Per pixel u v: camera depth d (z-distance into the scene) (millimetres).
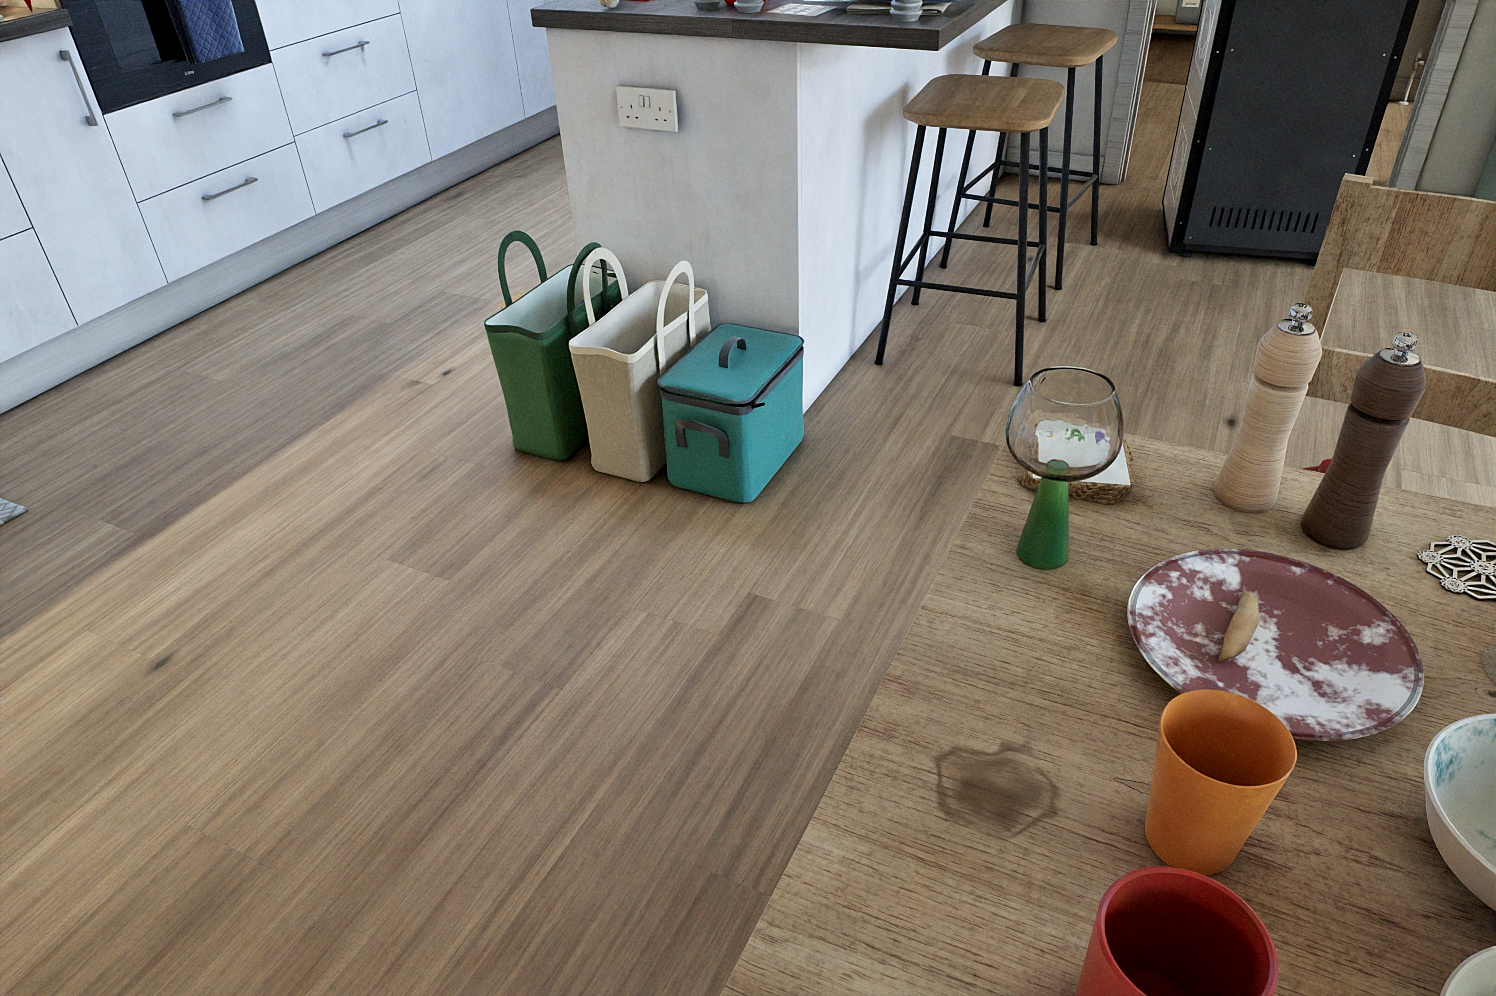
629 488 2288
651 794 1602
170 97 2851
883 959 582
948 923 598
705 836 1534
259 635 1942
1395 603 801
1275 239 3045
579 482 2316
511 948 1399
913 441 2395
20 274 2600
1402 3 2615
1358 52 2706
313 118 3306
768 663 1825
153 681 1852
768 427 2197
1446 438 2312
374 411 2620
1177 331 2790
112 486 2388
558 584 2028
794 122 2079
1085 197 3656
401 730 1732
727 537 2128
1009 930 593
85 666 1891
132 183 2812
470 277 3300
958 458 2330
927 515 2160
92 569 2131
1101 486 921
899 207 2823
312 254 3514
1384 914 589
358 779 1649
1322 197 2941
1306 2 2674
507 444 2462
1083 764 688
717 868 1489
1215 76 2852
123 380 2825
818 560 2054
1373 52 2696
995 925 596
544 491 2293
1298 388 838
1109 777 678
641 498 2255
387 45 3509
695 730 1705
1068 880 617
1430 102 3175
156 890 1494
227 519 2258
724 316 2430
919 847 641
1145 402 2494
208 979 1377
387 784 1639
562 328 2249
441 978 1367
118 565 2139
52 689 1845
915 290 2958
